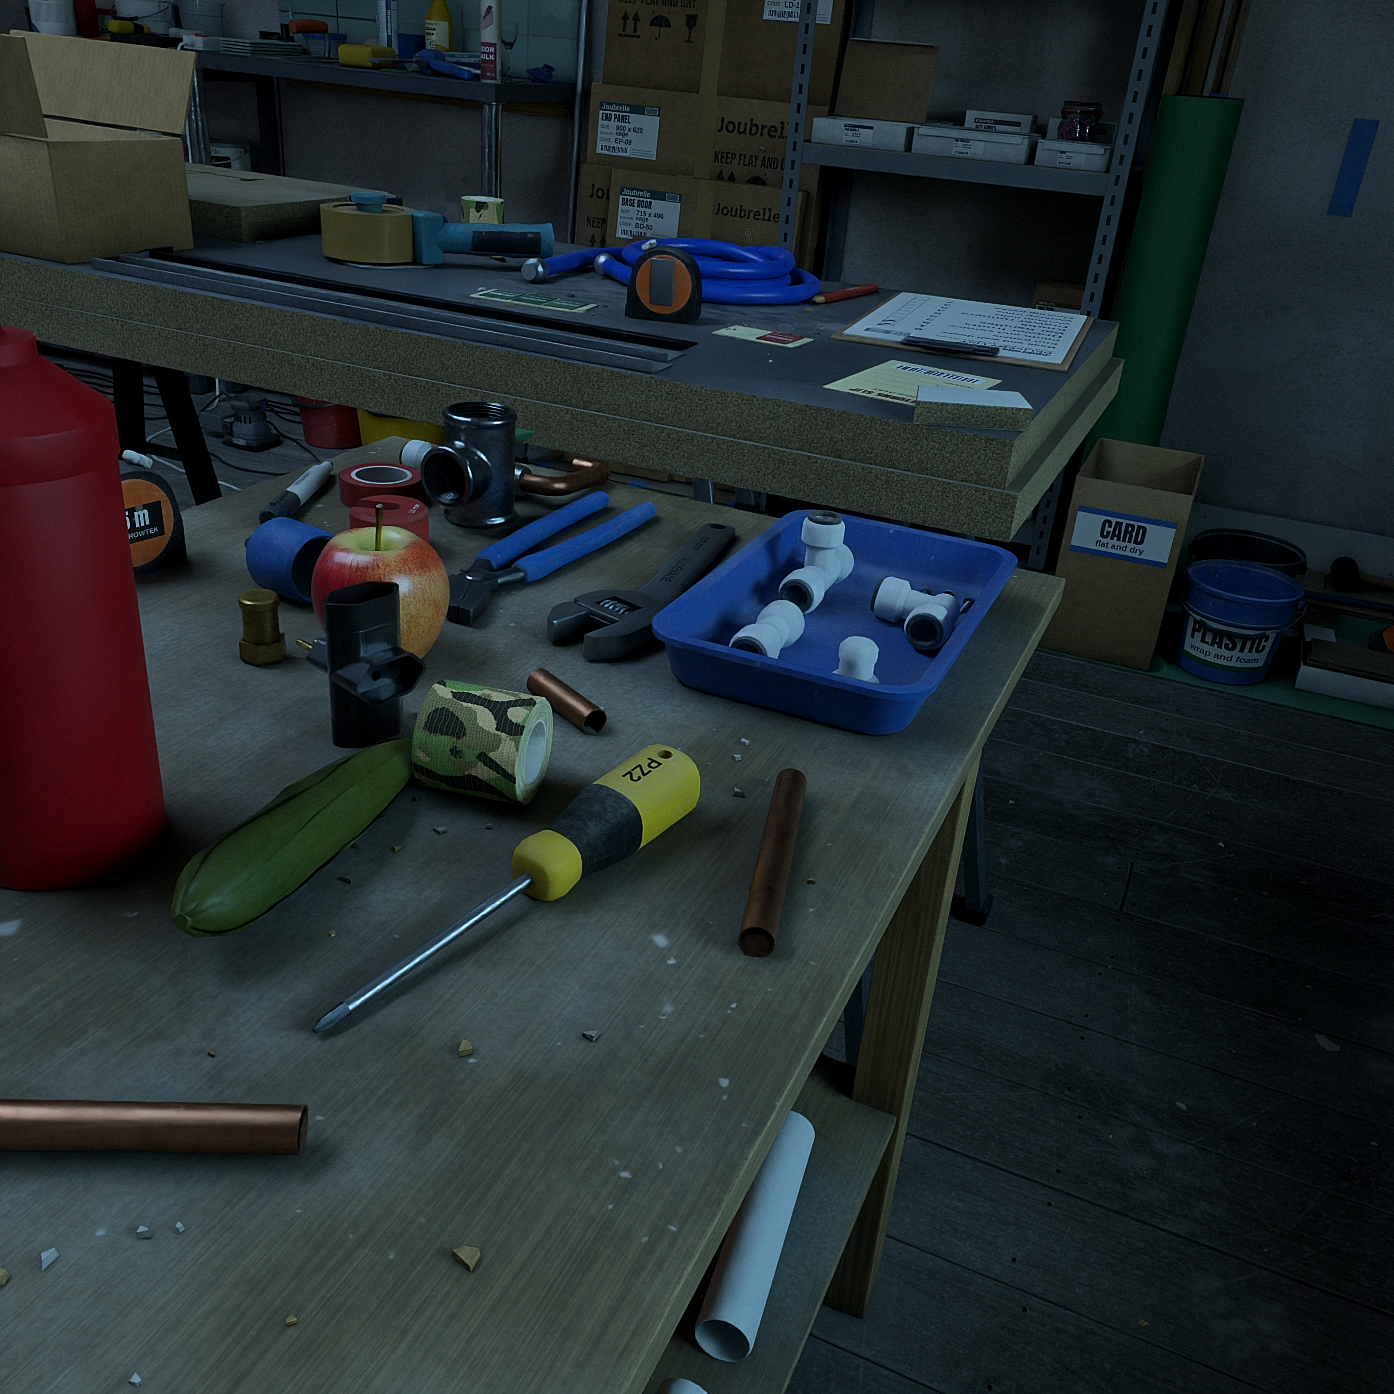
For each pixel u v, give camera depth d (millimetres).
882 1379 1155
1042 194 3090
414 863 555
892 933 1021
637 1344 360
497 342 1117
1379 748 2344
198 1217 387
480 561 843
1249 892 1894
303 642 649
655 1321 367
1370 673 2492
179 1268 371
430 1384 345
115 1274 368
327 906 524
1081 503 2480
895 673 754
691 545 904
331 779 546
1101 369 1405
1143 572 2486
